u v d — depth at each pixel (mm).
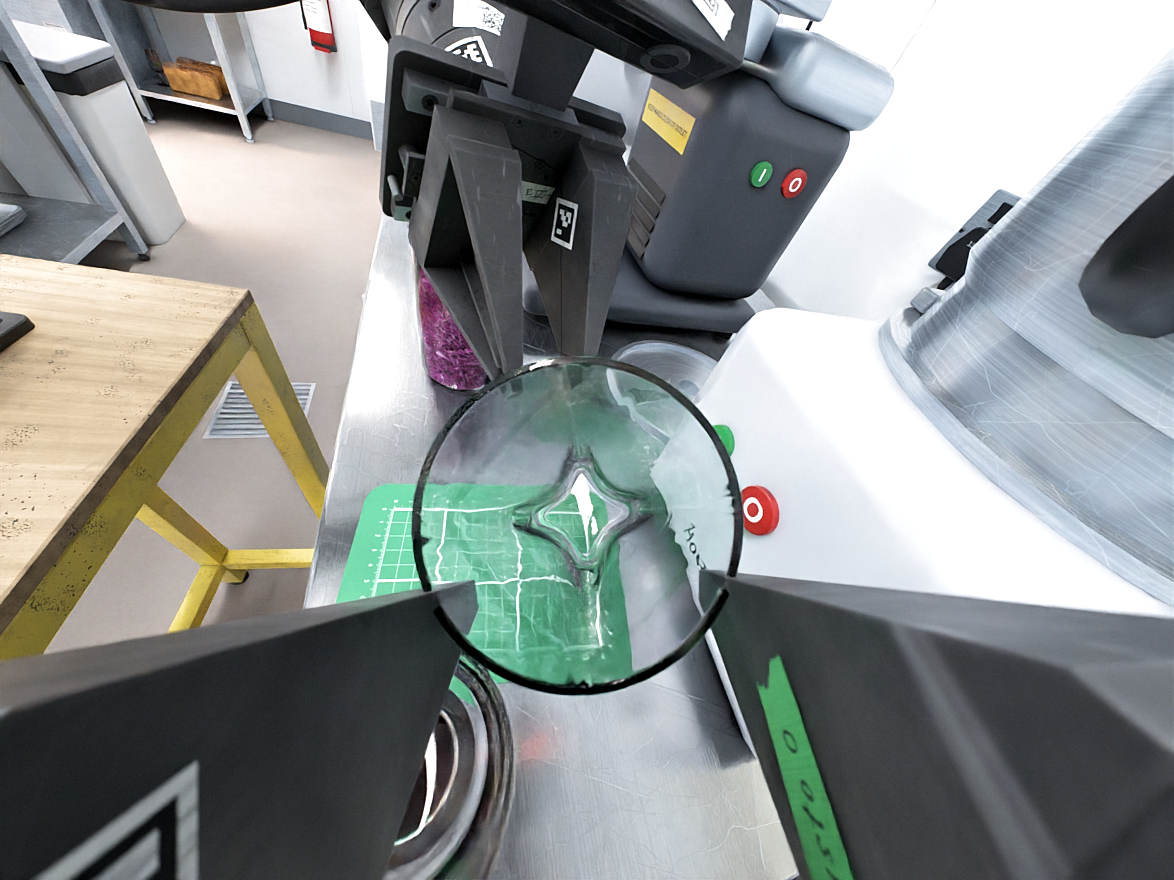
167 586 916
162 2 161
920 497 134
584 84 584
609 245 171
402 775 69
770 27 311
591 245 165
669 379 426
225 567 876
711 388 231
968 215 455
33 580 233
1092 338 121
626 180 165
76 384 308
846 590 59
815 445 166
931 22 483
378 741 63
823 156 381
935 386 165
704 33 126
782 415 182
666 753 219
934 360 174
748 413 202
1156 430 116
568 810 192
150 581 913
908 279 517
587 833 189
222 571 869
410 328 392
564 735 211
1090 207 126
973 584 118
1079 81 371
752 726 76
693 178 381
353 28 2568
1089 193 128
